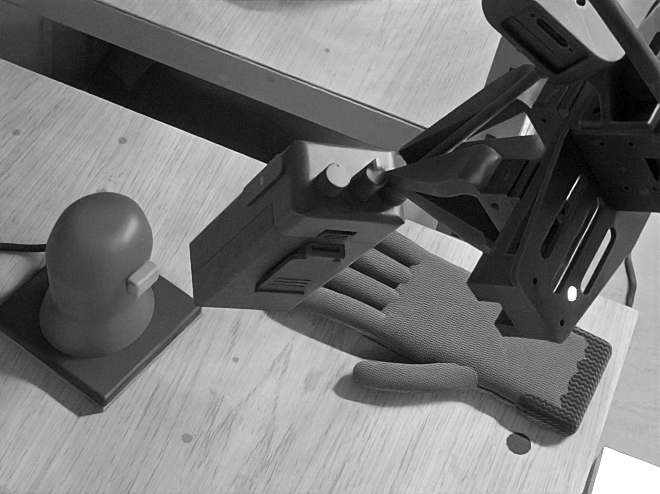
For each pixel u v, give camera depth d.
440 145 0.625
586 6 0.494
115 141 1.193
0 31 1.415
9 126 1.186
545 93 0.595
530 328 0.548
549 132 0.600
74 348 1.046
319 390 1.083
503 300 0.541
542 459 1.077
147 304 1.067
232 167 1.195
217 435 1.049
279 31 1.227
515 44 0.506
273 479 1.035
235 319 1.109
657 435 2.180
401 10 1.263
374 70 1.216
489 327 1.111
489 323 1.113
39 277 1.086
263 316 1.114
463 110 0.621
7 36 1.434
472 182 0.571
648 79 0.434
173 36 1.213
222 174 1.189
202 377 1.075
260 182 0.674
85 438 1.032
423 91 1.211
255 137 1.476
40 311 1.065
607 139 0.538
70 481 1.011
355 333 1.118
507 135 1.154
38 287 1.080
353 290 1.116
